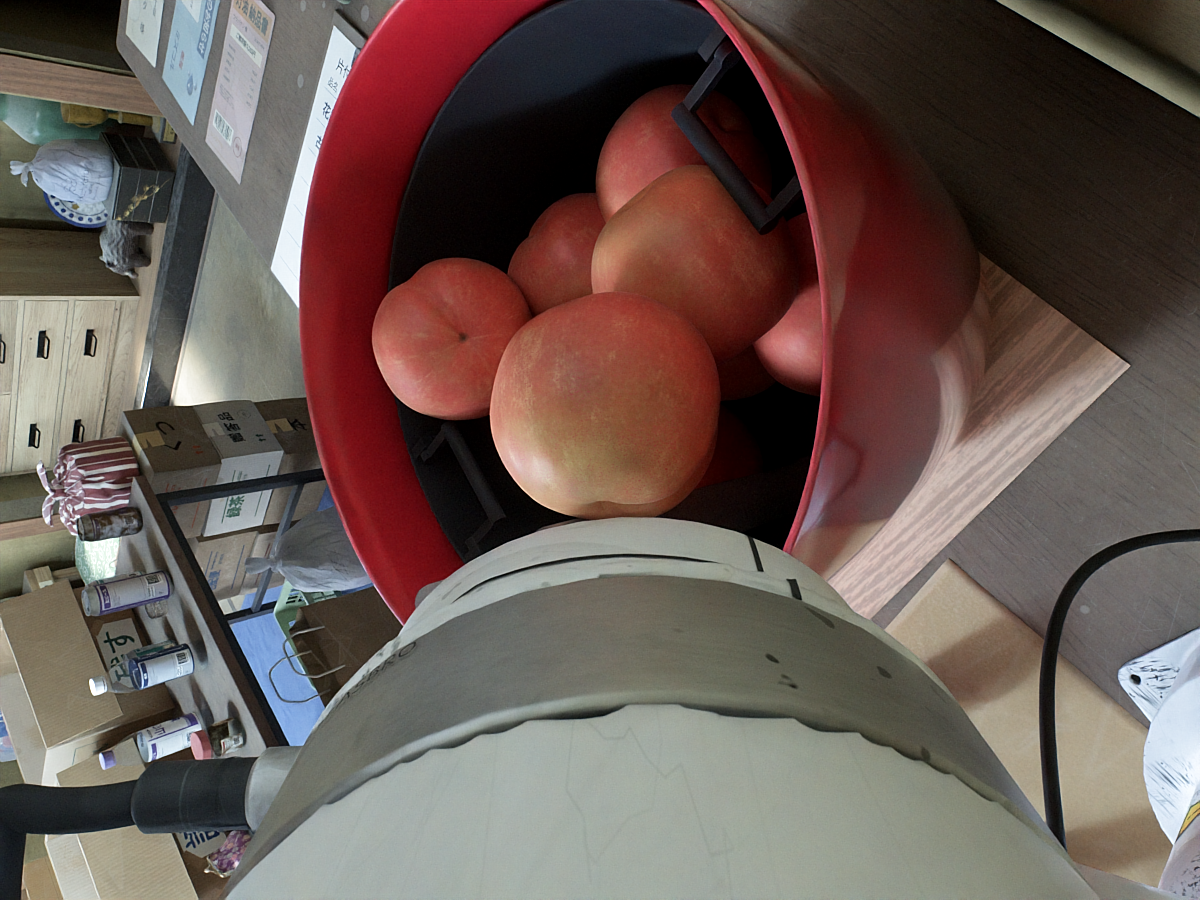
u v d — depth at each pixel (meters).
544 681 0.059
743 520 0.370
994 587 0.476
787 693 0.057
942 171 0.466
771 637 0.065
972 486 0.476
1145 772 0.367
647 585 0.072
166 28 1.134
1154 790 0.366
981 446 0.469
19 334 2.846
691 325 0.285
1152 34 0.359
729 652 0.062
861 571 0.530
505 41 0.368
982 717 0.490
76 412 3.205
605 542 0.114
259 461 2.207
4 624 1.902
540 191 0.474
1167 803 0.363
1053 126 0.426
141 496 1.921
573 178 0.478
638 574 0.075
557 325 0.274
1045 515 0.452
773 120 0.448
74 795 0.105
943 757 0.057
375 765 0.057
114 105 2.337
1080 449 0.436
